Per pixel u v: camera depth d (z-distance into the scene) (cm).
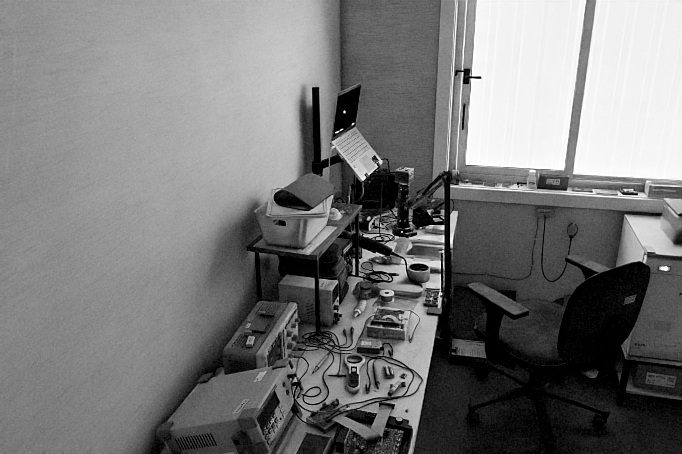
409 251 259.0
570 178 302.4
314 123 246.7
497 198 303.3
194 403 147.8
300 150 246.7
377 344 187.0
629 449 248.7
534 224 305.2
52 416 111.3
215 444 137.0
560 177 296.4
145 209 136.6
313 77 256.4
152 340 144.1
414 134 303.8
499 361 248.7
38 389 107.1
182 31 146.4
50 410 110.7
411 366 179.6
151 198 138.7
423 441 254.0
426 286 224.6
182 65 147.7
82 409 119.9
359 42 294.4
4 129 95.0
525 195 299.4
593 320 218.4
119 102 123.8
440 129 298.0
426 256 253.9
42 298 106.3
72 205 112.1
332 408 158.6
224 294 183.4
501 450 248.6
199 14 154.1
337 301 202.1
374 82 299.5
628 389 274.4
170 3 140.0
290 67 226.4
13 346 100.5
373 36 291.8
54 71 104.8
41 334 106.8
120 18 121.9
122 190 127.3
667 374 268.9
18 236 99.6
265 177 209.7
